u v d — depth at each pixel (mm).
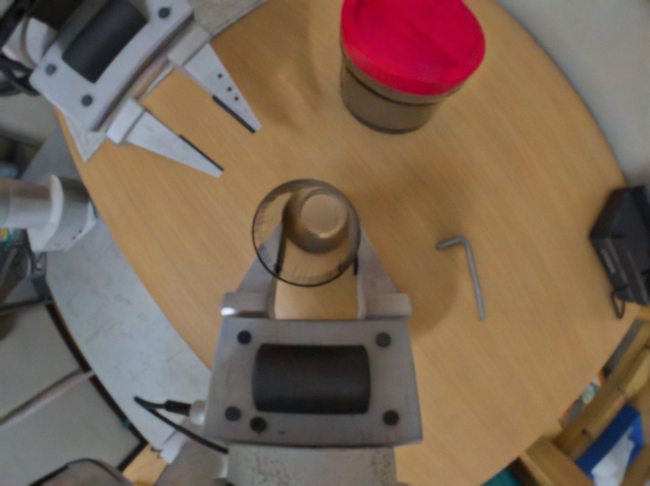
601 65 196
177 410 98
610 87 204
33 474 473
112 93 100
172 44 111
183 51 111
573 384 259
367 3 165
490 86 258
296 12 262
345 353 96
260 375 88
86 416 948
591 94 241
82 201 399
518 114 258
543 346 260
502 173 260
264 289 138
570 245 258
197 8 262
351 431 85
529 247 260
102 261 423
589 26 173
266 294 133
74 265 425
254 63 264
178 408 98
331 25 262
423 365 264
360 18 166
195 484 264
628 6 106
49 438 673
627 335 396
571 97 255
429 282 263
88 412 976
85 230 419
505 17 255
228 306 128
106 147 269
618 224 217
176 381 423
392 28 166
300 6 262
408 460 266
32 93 112
